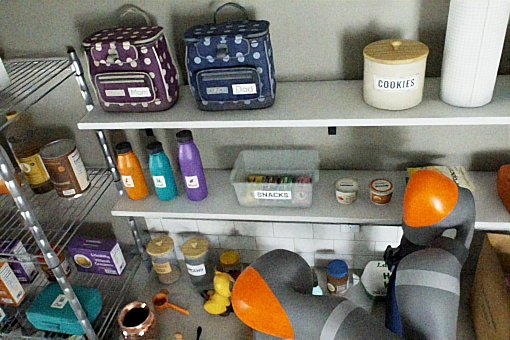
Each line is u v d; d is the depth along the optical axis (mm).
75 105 1478
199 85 1128
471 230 991
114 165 1548
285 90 1245
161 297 1636
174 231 1731
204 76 1109
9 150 1648
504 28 955
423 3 1111
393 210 1247
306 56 1243
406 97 1055
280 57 1258
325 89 1221
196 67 1111
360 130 1347
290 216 1276
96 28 1304
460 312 1470
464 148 1322
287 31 1212
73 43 1346
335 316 992
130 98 1192
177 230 1725
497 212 1195
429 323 924
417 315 929
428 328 930
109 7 1260
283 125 1106
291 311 1034
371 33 1176
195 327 1535
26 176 1433
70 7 1281
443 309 913
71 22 1307
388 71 1024
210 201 1376
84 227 1825
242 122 1121
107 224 1790
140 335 1454
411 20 1140
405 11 1130
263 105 1155
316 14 1172
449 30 999
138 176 1387
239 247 1720
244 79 1102
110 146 1553
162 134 1484
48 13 1303
